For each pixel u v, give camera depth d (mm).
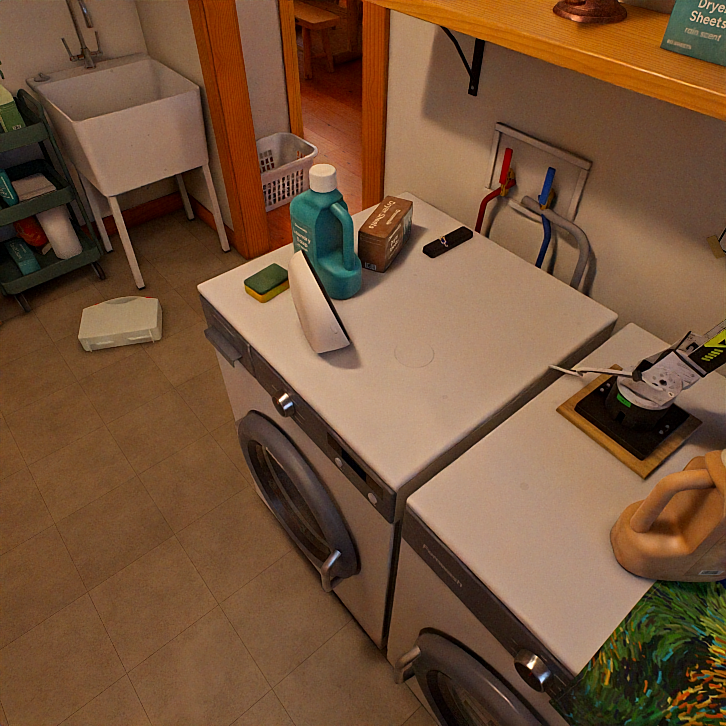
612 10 877
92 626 1662
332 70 4754
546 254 1355
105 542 1844
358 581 1392
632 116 1037
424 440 950
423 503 868
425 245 1316
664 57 768
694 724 665
